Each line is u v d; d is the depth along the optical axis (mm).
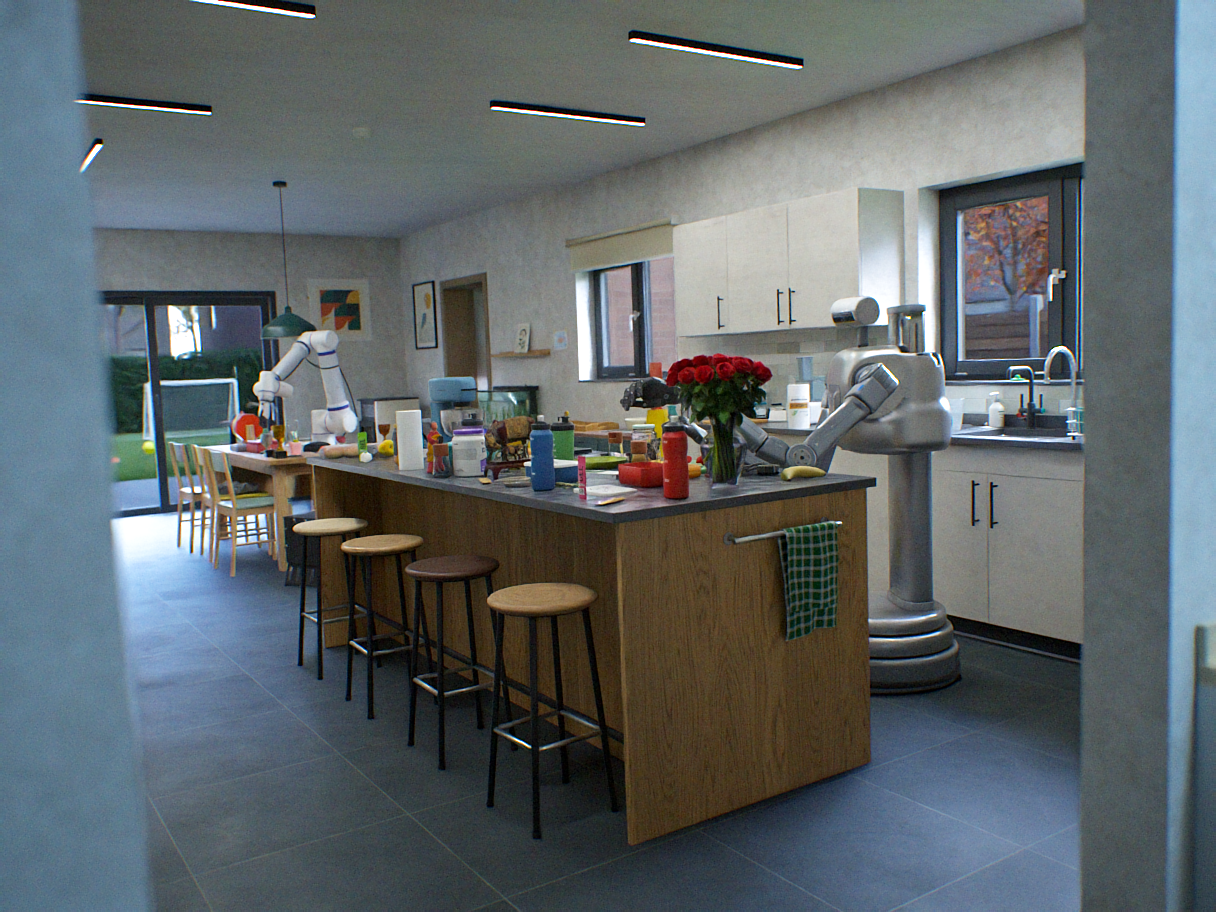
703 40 4624
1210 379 1328
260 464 7228
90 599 626
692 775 2934
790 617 3055
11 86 589
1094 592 1392
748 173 6492
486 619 4203
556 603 2898
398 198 8592
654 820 2868
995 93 4994
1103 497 1370
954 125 5202
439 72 4963
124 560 7594
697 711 2931
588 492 3119
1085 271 1365
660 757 2867
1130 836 1378
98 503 626
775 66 5088
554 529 3681
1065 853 2691
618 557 2766
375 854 2836
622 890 2592
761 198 6413
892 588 4276
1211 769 1341
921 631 4015
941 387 4016
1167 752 1326
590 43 4603
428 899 2585
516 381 9239
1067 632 4248
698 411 3056
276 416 10664
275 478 6874
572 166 7486
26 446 603
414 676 3609
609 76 5150
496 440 3643
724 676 2979
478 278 9662
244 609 5857
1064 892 2500
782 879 2615
